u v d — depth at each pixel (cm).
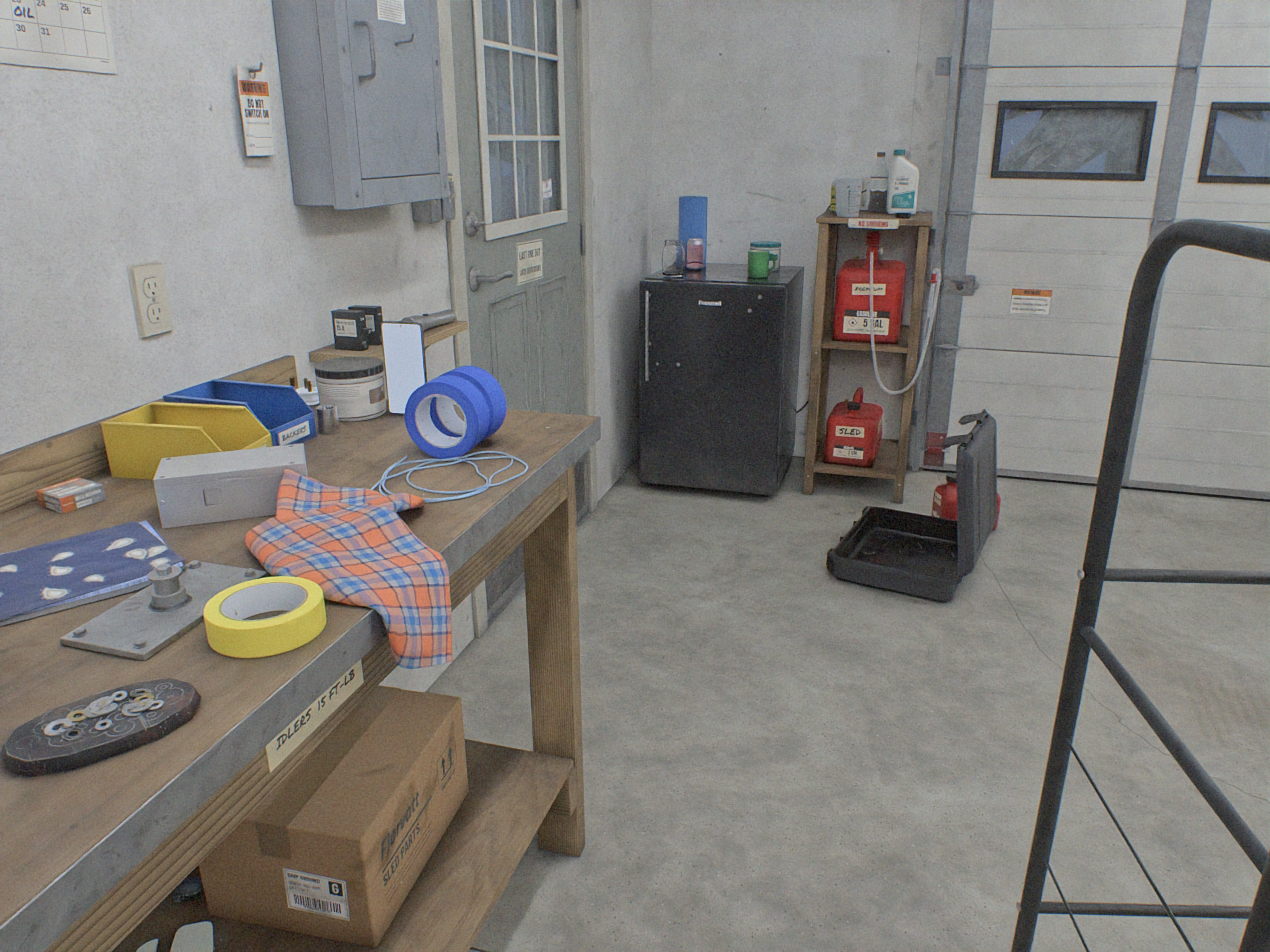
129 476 129.6
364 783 138.2
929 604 284.8
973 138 351.9
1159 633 267.2
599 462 363.0
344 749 145.8
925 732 223.0
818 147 373.5
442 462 136.1
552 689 172.0
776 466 356.9
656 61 379.9
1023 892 143.9
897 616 277.7
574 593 165.8
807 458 368.0
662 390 358.8
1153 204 342.3
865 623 273.7
